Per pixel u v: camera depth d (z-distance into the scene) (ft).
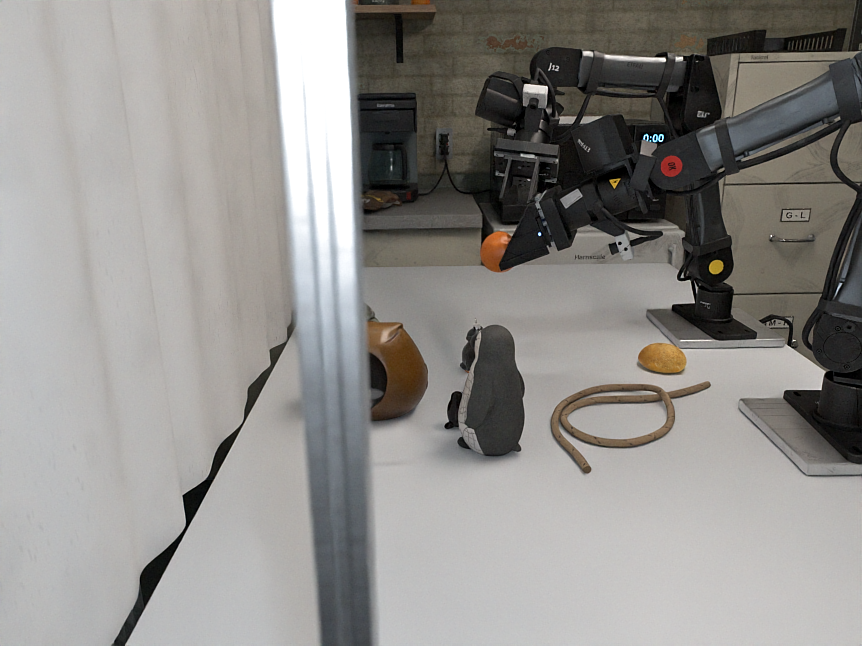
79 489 1.721
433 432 3.022
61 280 1.642
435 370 3.695
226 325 2.941
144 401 2.115
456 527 2.362
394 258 6.791
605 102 8.130
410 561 2.194
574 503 2.492
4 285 1.467
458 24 7.839
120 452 2.008
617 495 2.538
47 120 1.587
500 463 2.764
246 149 3.402
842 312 2.704
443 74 8.007
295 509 2.475
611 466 2.734
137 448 2.103
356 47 7.890
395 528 2.360
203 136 2.698
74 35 1.755
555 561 2.187
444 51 7.925
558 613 1.970
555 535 2.314
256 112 3.676
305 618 1.962
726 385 3.469
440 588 2.073
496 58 7.960
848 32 7.957
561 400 3.320
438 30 7.855
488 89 3.630
